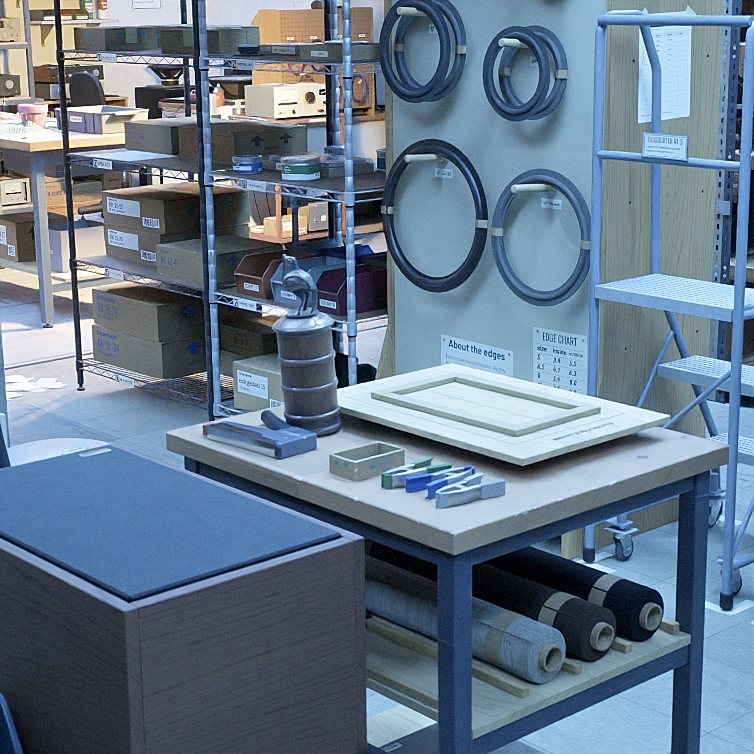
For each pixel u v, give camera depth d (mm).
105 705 1875
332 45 4837
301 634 1991
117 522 2084
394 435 2546
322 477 2334
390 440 2519
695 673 2555
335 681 2045
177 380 6305
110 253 6079
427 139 4592
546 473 2340
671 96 4255
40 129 7397
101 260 5995
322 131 9508
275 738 1992
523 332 4488
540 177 4280
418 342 4834
